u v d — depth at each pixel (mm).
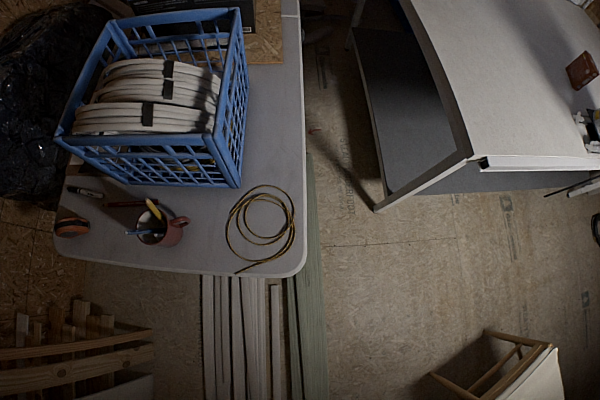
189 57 778
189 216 607
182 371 1059
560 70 730
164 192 628
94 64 457
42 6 825
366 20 1931
